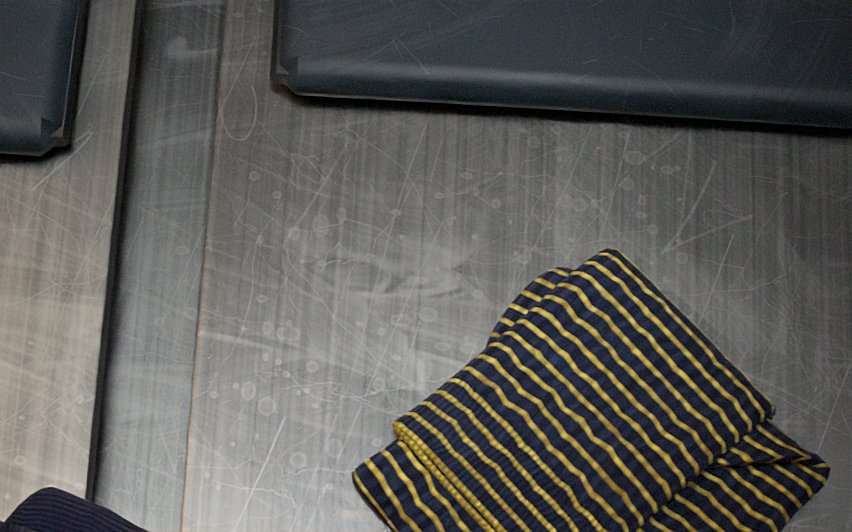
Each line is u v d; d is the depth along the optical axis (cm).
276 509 72.6
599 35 76.4
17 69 75.3
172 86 84.6
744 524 71.6
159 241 82.4
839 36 76.8
